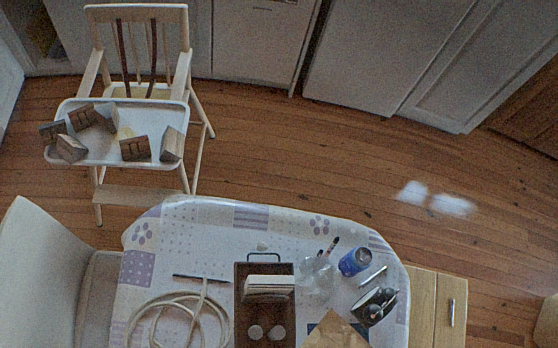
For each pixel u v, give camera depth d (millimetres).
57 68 1743
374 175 1812
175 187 1813
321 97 1747
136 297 1027
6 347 986
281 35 1383
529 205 1803
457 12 958
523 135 1675
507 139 1824
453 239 1794
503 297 1778
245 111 1832
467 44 1116
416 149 1819
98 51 1080
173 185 1814
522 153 1820
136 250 1027
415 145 1820
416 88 1501
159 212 1028
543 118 1461
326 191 1808
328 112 1830
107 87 1264
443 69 1314
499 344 1766
